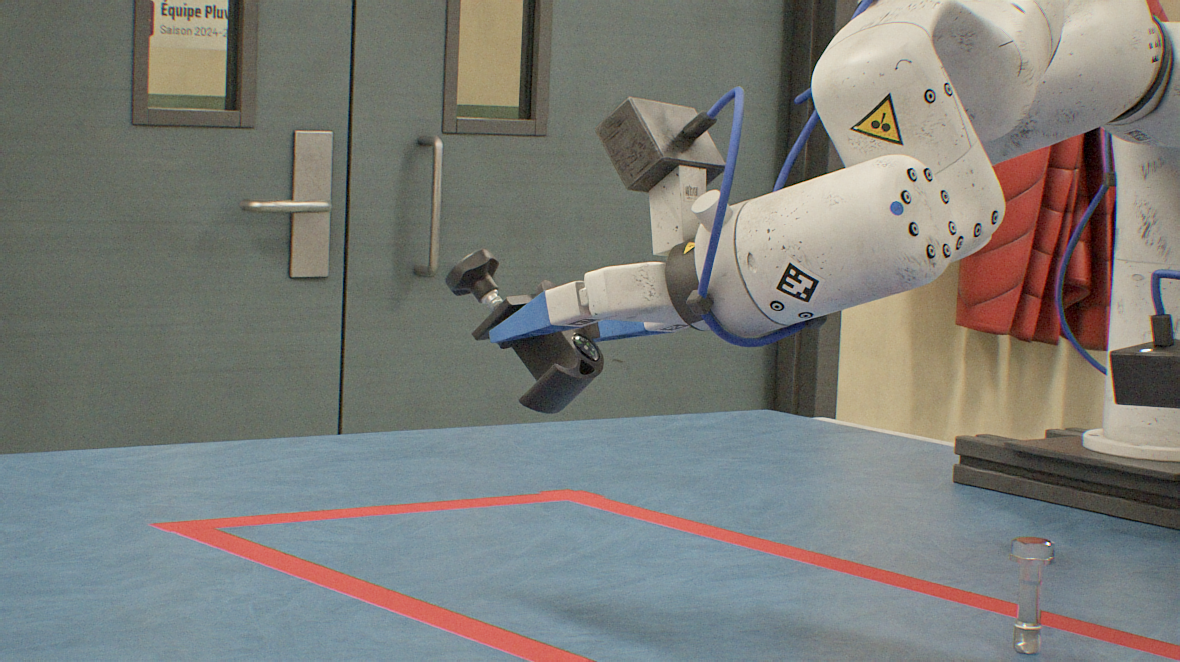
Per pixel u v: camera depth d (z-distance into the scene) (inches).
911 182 53.83
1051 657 58.45
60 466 79.51
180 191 144.16
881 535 73.55
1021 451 80.83
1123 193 79.34
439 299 155.11
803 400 169.35
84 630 56.92
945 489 82.63
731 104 166.67
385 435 89.33
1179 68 73.46
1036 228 172.00
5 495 73.87
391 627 58.59
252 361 148.06
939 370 175.29
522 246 158.25
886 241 53.27
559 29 158.08
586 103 159.89
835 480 83.52
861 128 55.62
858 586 65.83
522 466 83.60
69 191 140.23
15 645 55.19
